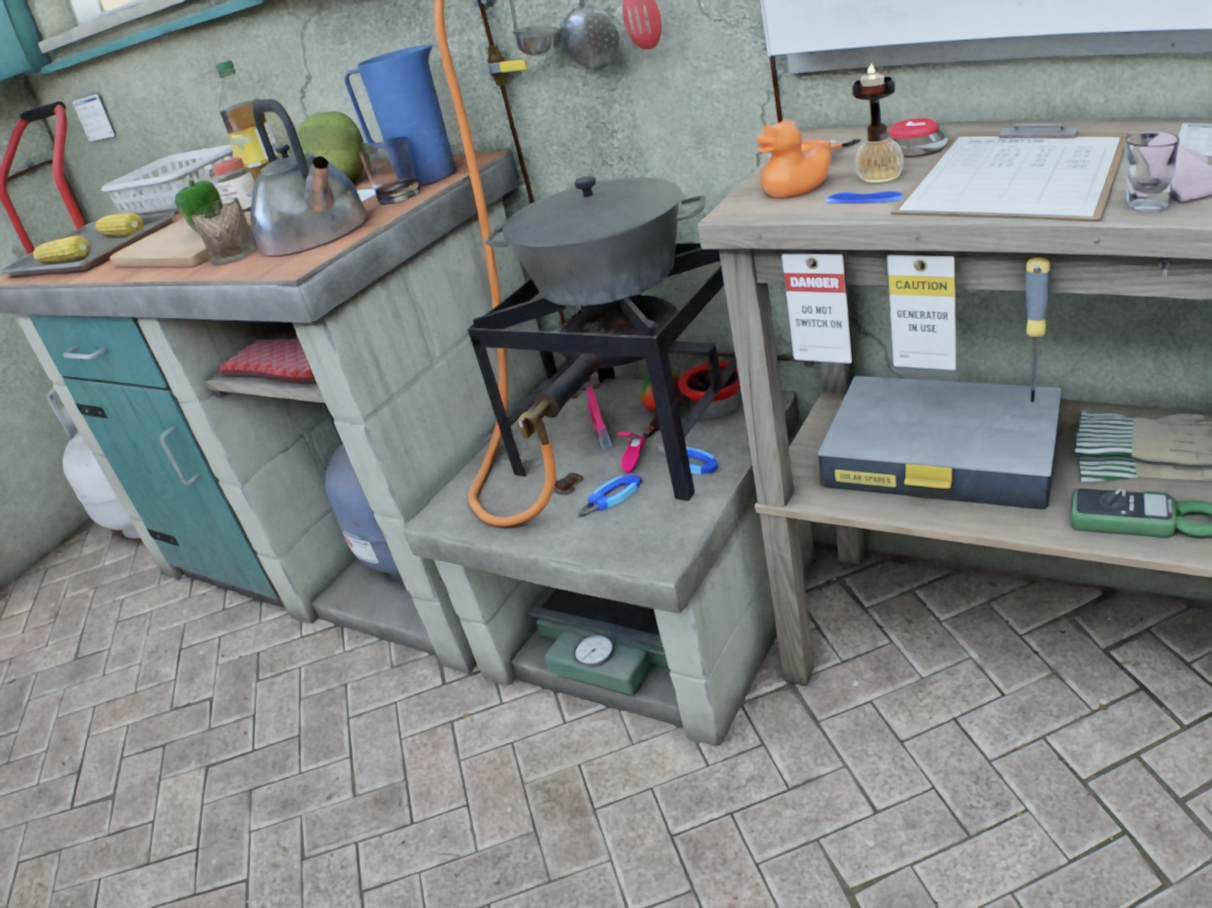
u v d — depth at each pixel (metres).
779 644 1.526
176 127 2.104
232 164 1.677
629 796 1.448
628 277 1.335
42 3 2.121
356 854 1.452
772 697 1.551
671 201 1.333
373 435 1.471
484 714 1.659
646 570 1.293
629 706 1.581
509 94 1.612
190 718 1.803
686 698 1.450
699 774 1.448
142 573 2.313
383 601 1.924
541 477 1.557
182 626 2.084
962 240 0.957
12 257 2.338
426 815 1.490
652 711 1.556
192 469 1.840
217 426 1.723
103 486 2.299
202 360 1.678
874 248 1.013
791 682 1.578
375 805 1.525
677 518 1.380
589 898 1.299
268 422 1.830
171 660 1.978
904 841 1.266
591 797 1.458
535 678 1.682
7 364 2.360
